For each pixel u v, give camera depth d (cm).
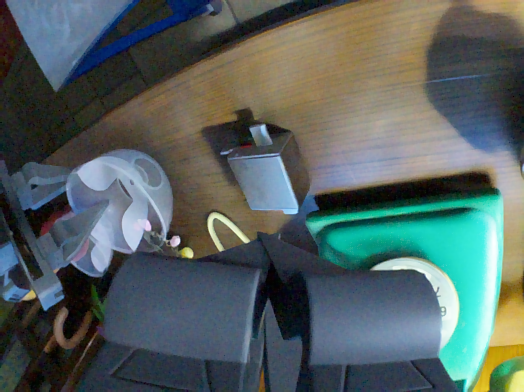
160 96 25.5
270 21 88.2
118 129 30.5
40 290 20.0
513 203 19.5
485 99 15.9
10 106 180.9
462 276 19.4
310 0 79.4
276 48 19.3
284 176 22.6
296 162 23.7
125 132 30.3
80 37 37.3
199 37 99.8
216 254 7.4
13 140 215.9
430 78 16.8
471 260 19.0
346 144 22.4
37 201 26.4
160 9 96.1
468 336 19.0
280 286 6.1
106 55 55.3
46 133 181.6
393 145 20.9
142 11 98.1
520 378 16.7
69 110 154.8
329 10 16.4
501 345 31.6
